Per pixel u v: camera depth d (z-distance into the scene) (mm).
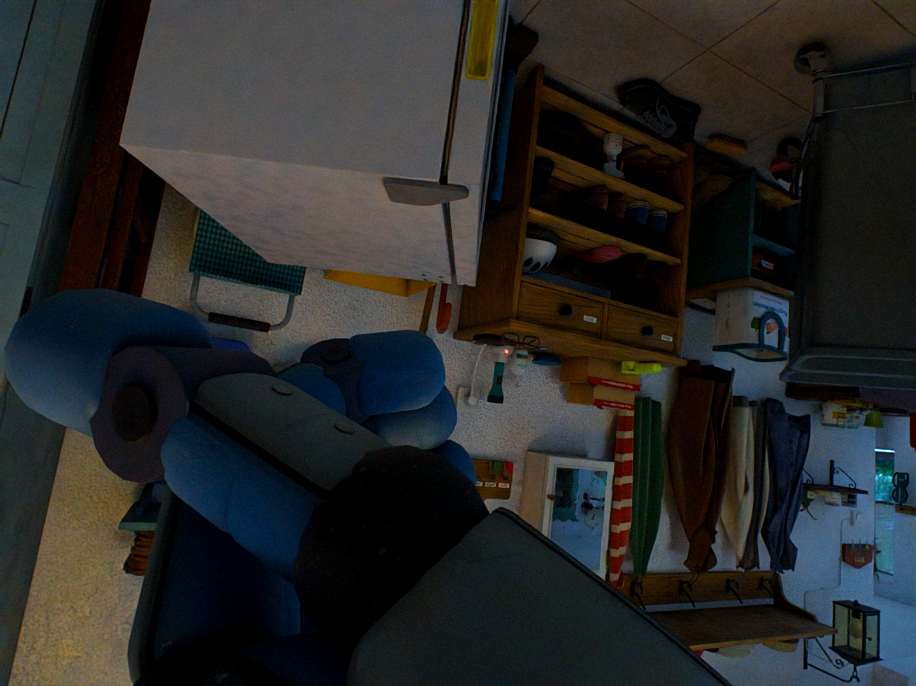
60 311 58
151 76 645
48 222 964
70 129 983
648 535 2123
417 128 634
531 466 1910
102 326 55
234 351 62
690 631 2008
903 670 2825
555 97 1671
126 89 1061
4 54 936
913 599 4776
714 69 1560
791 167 1828
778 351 2045
